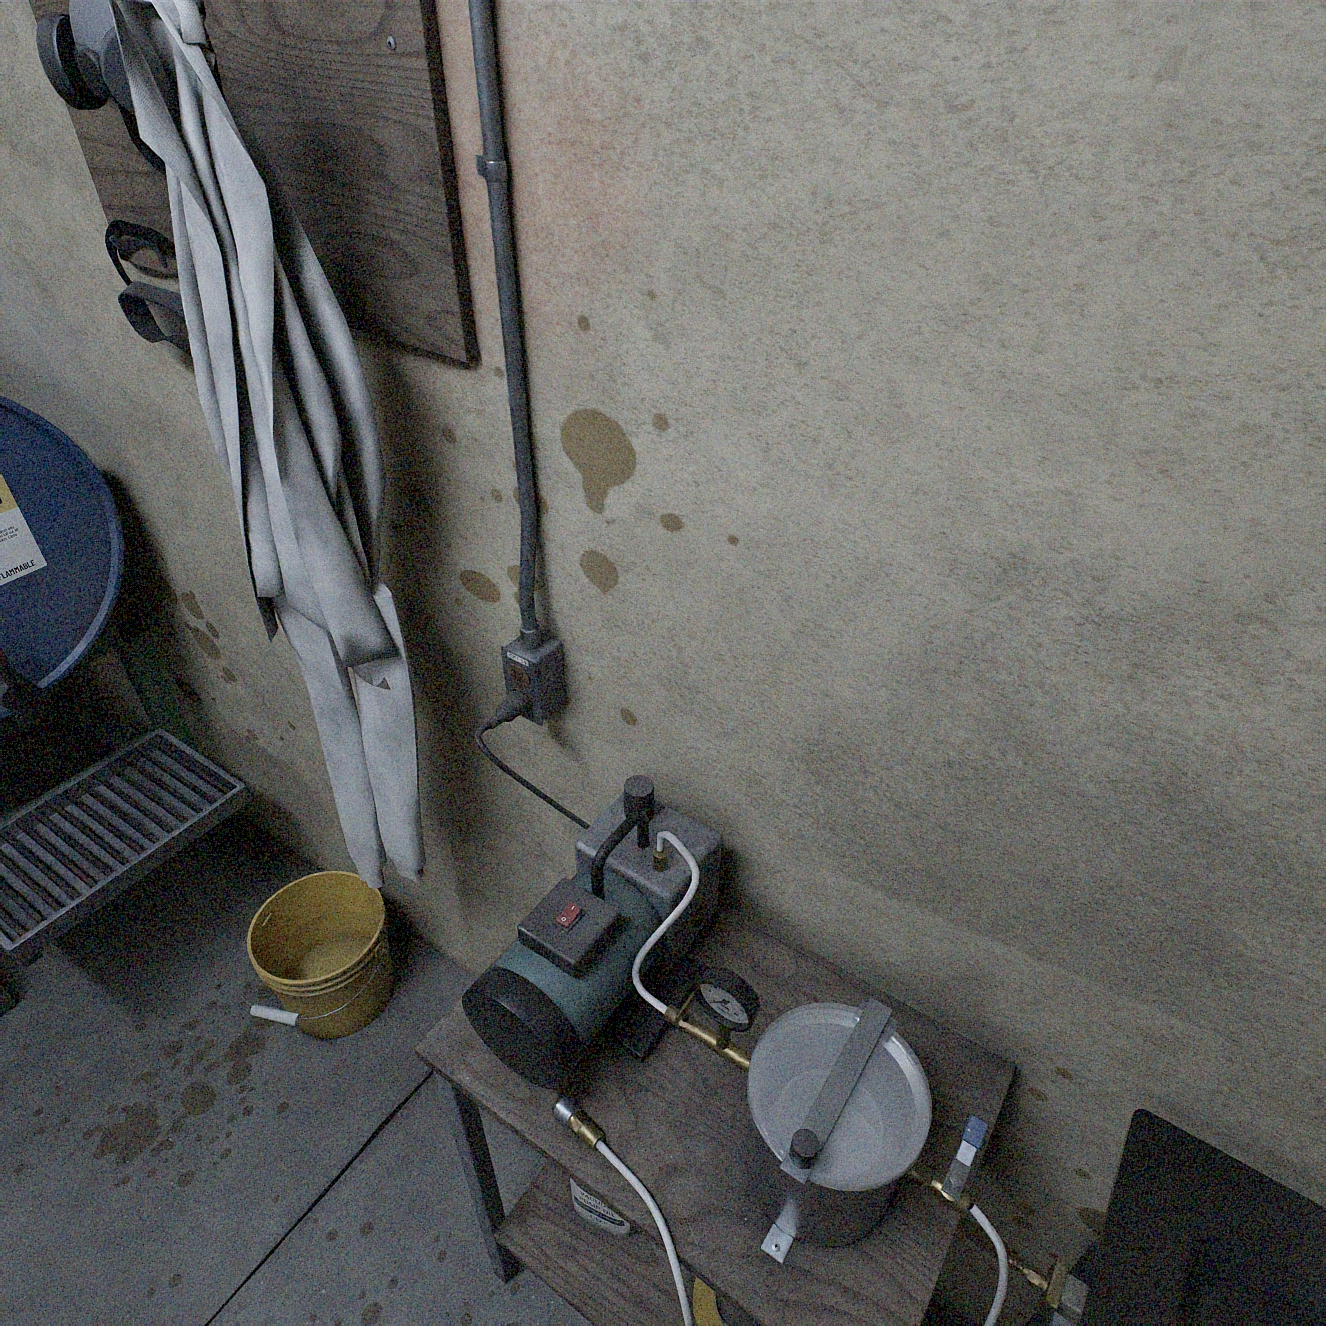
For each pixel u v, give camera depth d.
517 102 0.759
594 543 0.989
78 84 0.939
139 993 1.879
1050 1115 1.055
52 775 2.361
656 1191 0.912
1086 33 0.524
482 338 0.924
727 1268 0.860
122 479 1.610
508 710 1.105
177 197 0.822
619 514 0.944
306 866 2.137
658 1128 0.960
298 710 1.705
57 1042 1.796
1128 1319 0.765
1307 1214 0.830
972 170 0.592
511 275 0.843
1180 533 0.636
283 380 0.883
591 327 0.837
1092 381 0.617
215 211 0.799
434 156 0.814
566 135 0.748
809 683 0.915
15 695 1.437
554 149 0.762
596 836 1.047
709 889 1.084
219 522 1.482
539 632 1.098
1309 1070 0.813
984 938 0.963
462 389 0.981
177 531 1.593
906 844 0.956
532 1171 1.615
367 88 0.817
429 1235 1.535
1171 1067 0.907
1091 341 0.605
